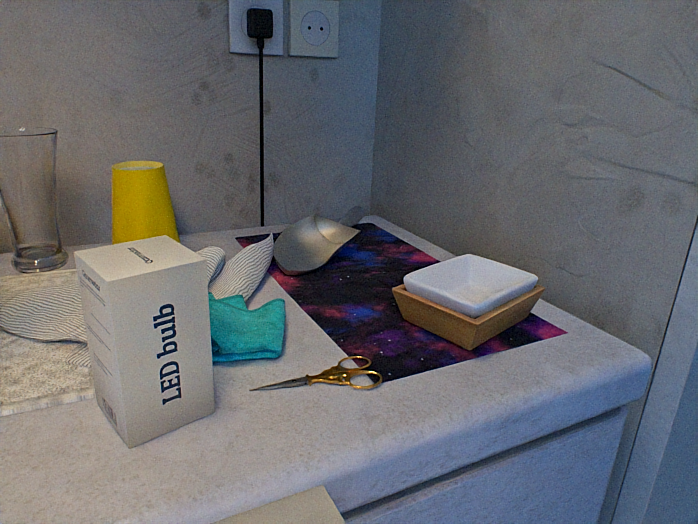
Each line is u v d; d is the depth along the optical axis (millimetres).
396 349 469
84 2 685
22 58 674
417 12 789
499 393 413
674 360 504
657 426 528
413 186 857
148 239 365
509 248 681
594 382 447
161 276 317
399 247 733
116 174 613
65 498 299
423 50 788
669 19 468
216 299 519
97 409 375
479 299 523
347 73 885
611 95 527
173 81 765
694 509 617
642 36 491
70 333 430
